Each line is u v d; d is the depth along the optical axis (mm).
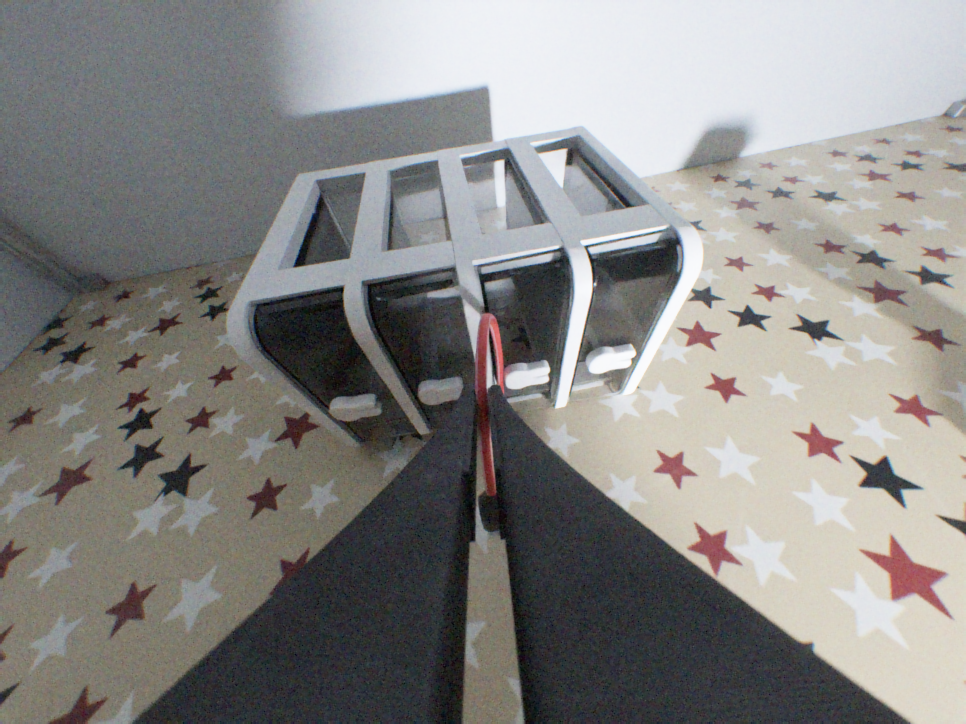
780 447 239
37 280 422
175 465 277
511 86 389
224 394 321
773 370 279
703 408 263
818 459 231
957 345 277
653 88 423
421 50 348
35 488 277
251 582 217
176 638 203
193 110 348
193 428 299
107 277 466
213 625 205
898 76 480
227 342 368
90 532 249
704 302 336
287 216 210
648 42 384
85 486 273
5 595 228
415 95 377
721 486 226
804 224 401
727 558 201
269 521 241
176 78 328
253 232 459
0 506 270
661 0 358
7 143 340
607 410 270
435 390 197
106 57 309
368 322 157
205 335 379
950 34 450
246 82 340
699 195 467
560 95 407
